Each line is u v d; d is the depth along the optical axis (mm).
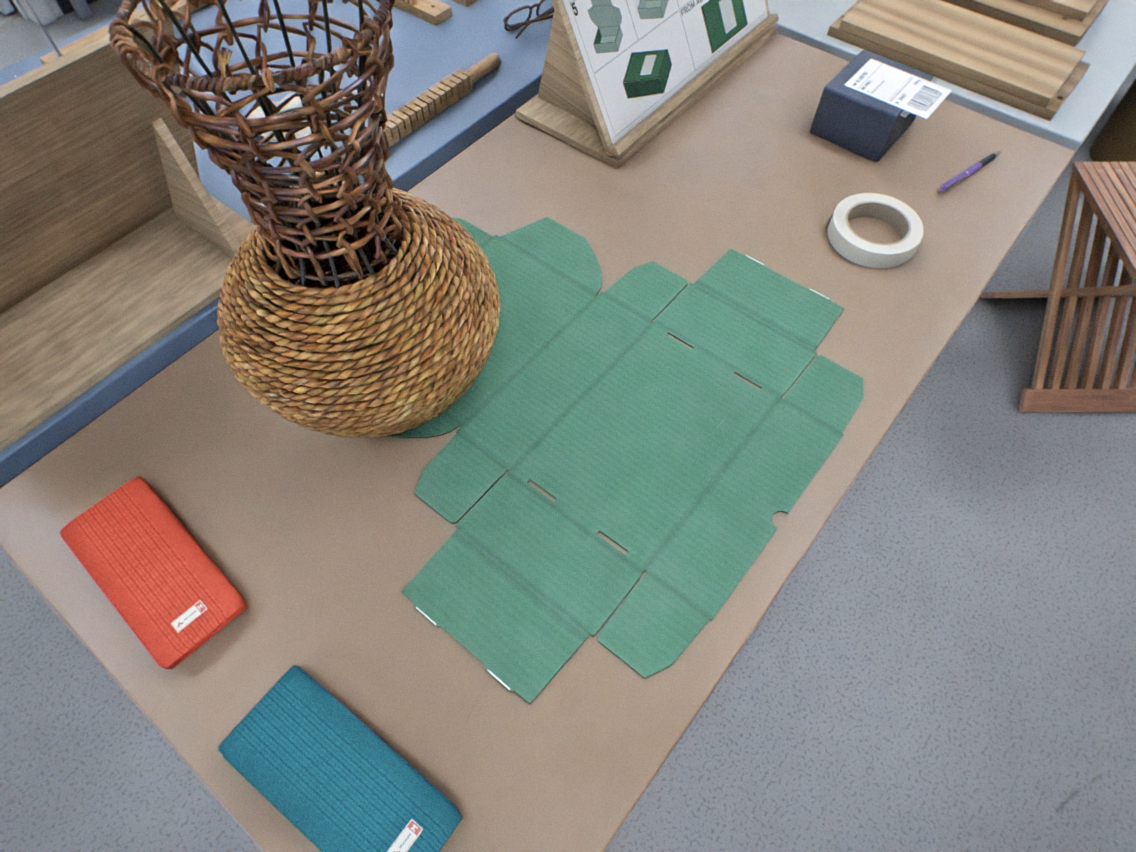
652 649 663
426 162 1049
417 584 697
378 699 644
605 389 819
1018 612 1552
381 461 774
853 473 763
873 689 1469
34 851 1325
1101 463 1745
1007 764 1393
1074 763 1394
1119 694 1461
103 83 701
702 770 1391
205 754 620
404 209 646
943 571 1602
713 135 1066
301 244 561
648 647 664
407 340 614
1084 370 1798
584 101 1040
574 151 1048
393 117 1051
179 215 944
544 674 651
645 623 676
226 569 710
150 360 858
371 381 611
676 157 1039
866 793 1368
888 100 984
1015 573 1598
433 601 688
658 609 683
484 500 745
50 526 735
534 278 911
